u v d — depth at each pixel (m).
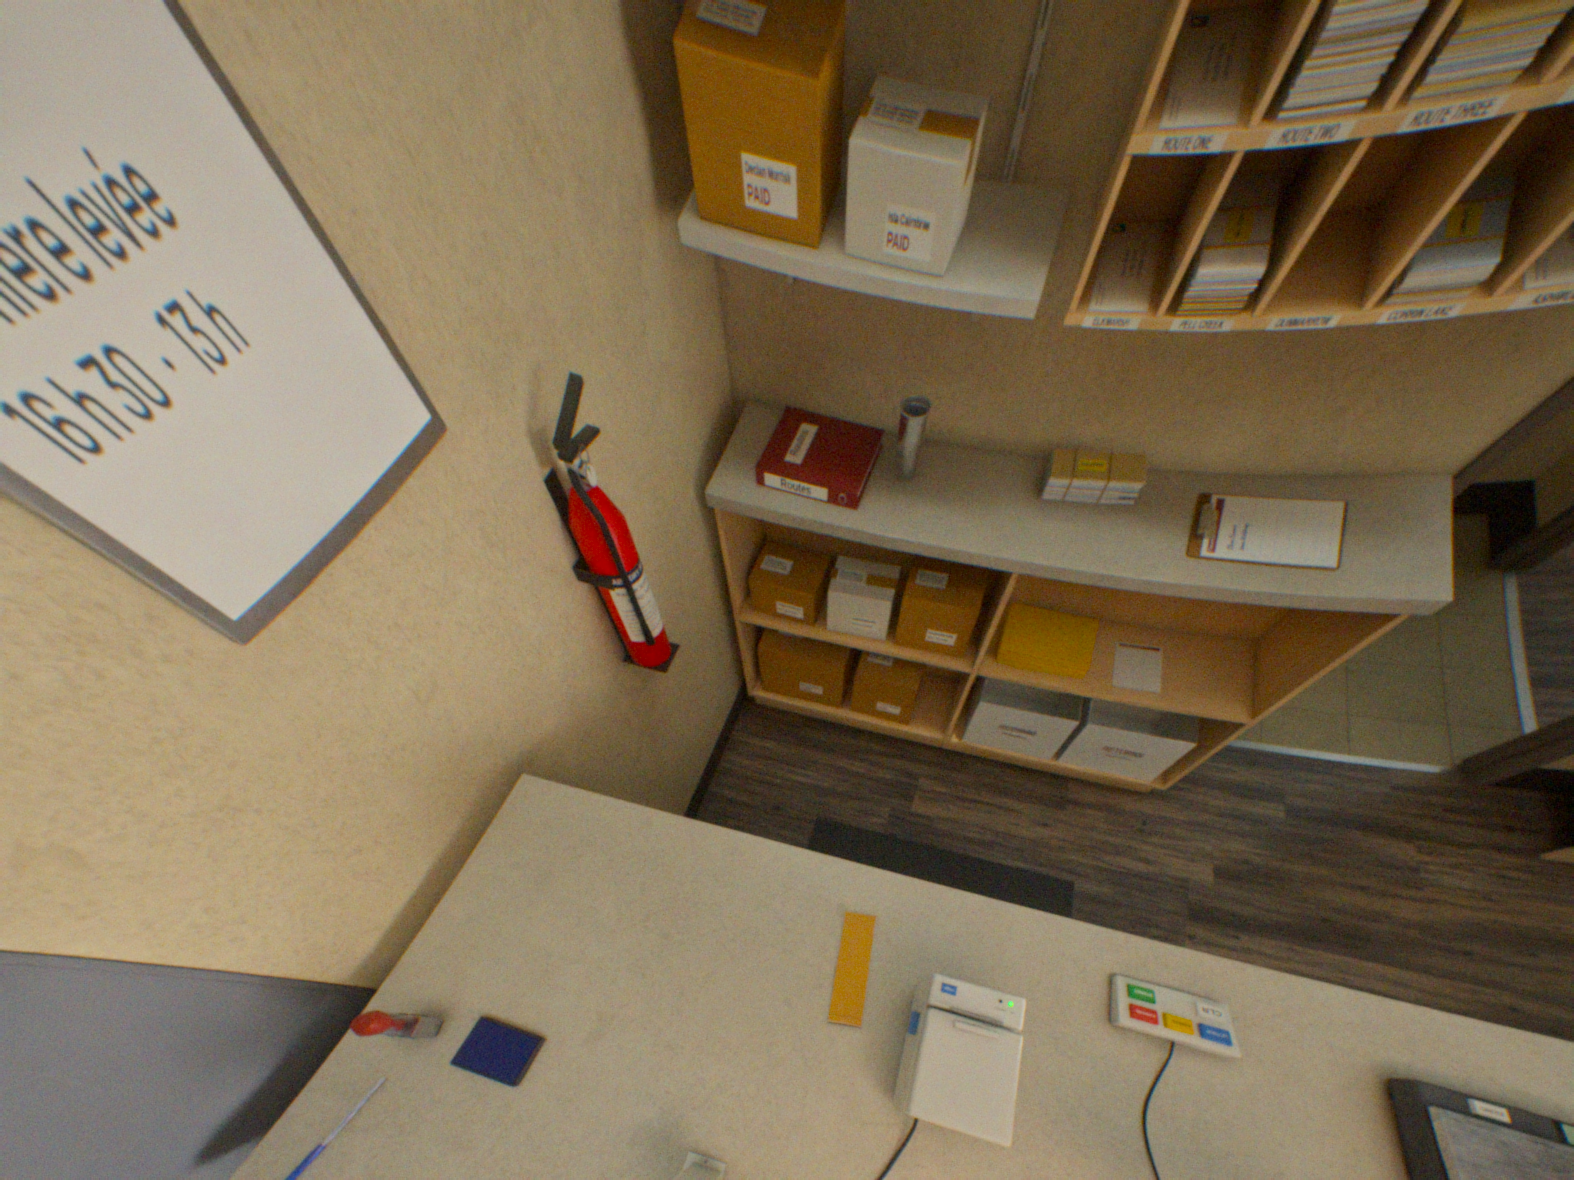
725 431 1.462
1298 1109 0.740
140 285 0.517
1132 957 0.816
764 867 0.865
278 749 0.637
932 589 1.510
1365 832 1.956
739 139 0.960
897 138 0.929
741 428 1.413
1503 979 1.762
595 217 0.937
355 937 0.775
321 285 0.610
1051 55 1.010
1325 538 1.250
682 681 1.548
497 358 0.798
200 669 0.573
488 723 0.890
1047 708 2.018
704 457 1.380
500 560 0.846
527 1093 0.725
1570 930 1.826
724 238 1.021
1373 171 1.037
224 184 0.555
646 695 1.364
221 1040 0.680
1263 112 0.859
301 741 0.654
